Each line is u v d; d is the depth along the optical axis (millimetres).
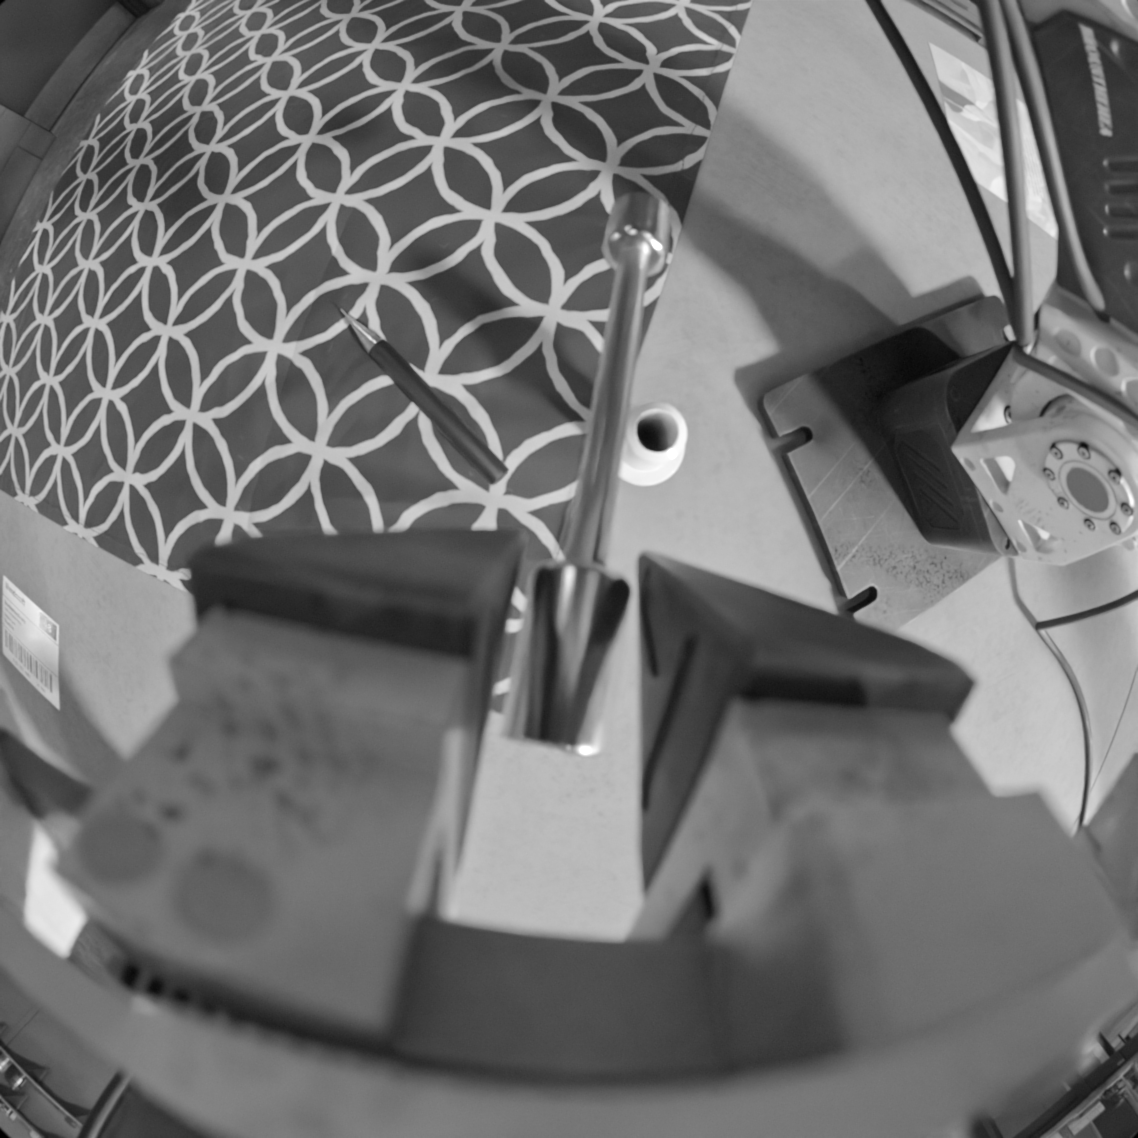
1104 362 76
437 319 234
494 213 227
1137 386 69
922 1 783
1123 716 248
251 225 228
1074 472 110
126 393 239
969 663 246
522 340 234
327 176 225
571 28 211
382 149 223
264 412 239
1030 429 121
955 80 200
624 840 259
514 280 231
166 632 254
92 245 227
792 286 229
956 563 231
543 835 260
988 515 173
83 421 241
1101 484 100
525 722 80
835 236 225
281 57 212
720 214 226
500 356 235
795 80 212
